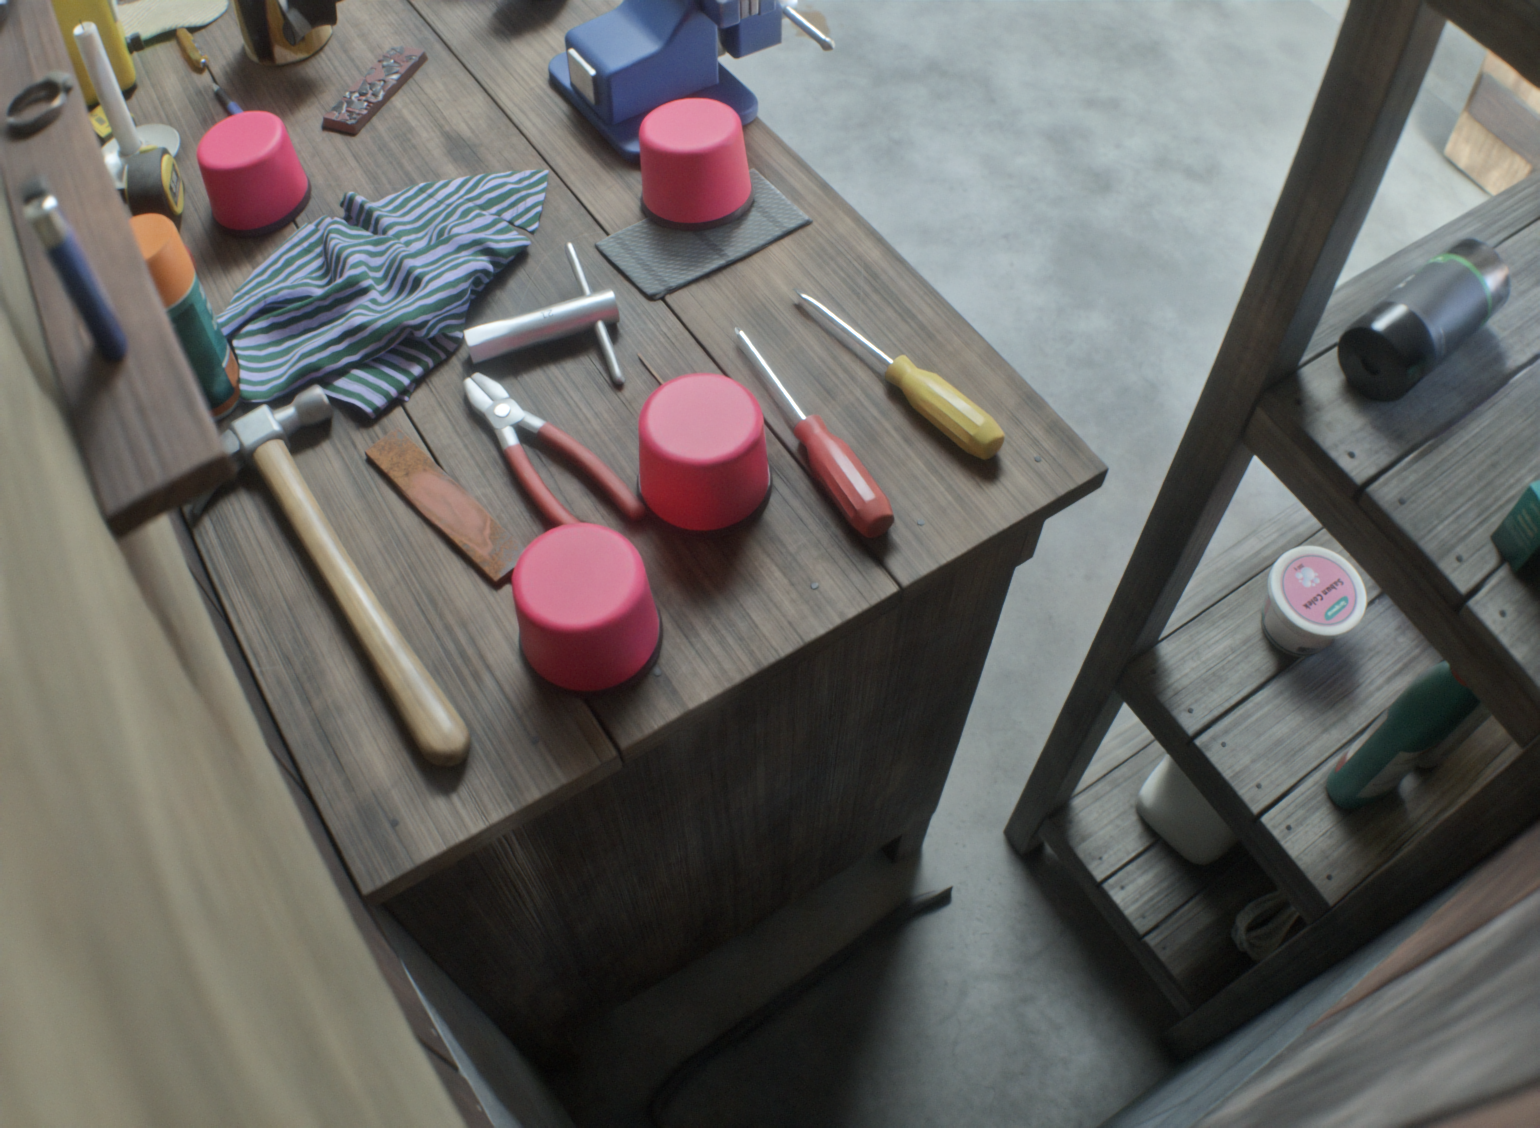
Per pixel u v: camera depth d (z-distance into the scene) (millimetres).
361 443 894
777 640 812
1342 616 1069
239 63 1142
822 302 961
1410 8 538
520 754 771
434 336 931
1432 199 2206
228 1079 214
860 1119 1391
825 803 1191
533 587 747
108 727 275
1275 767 1061
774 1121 1391
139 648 366
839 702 1008
